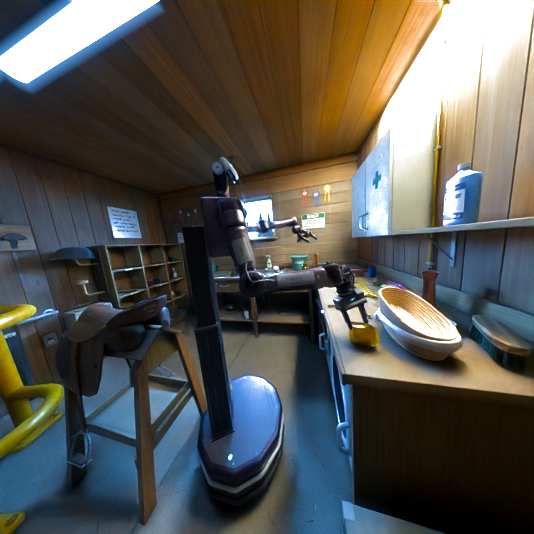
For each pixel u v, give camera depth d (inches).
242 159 72.82
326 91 42.95
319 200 82.43
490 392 13.85
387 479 18.00
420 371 16.38
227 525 26.50
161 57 32.32
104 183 77.95
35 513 29.59
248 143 61.84
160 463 35.08
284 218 88.43
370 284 46.79
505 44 20.47
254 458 27.70
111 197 80.49
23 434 31.33
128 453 37.37
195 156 67.29
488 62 22.37
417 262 38.86
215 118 48.61
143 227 95.67
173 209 105.51
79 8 24.01
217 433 31.21
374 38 32.29
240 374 57.59
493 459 14.94
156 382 43.63
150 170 75.30
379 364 17.72
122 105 41.81
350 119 53.96
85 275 69.41
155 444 31.10
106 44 29.62
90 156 61.26
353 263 83.44
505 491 15.14
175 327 98.09
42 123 45.05
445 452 15.93
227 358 66.52
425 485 17.00
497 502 15.48
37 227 57.61
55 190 62.31
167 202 105.78
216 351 29.38
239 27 28.91
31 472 35.49
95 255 68.37
